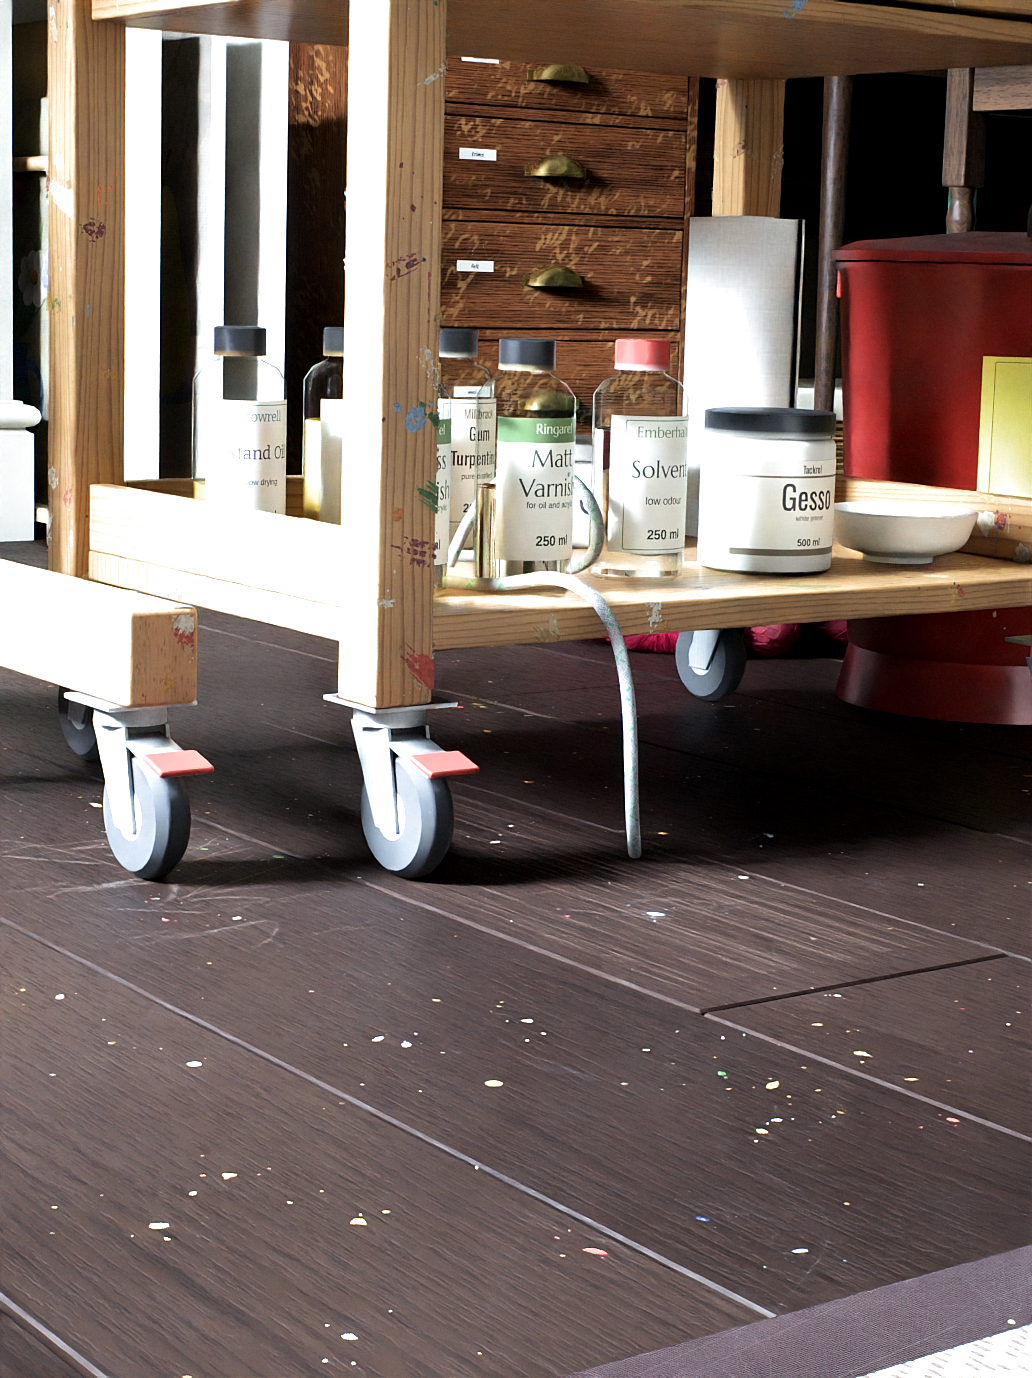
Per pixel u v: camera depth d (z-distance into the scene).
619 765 1.839
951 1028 1.212
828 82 3.583
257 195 3.168
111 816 1.469
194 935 1.340
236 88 3.192
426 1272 0.898
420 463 1.436
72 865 1.487
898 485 1.932
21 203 3.235
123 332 1.736
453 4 1.522
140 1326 0.845
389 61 1.387
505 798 1.711
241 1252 0.911
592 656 2.359
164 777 1.407
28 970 1.265
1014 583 1.734
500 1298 0.877
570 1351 0.835
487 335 3.512
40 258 3.202
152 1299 0.868
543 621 1.507
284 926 1.363
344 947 1.324
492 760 1.845
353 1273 0.895
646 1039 1.179
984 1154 1.036
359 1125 1.050
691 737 1.958
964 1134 1.060
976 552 1.871
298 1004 1.220
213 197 3.092
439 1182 0.987
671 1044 1.173
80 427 1.728
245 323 3.214
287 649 2.357
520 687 2.173
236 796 1.693
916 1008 1.244
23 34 3.276
